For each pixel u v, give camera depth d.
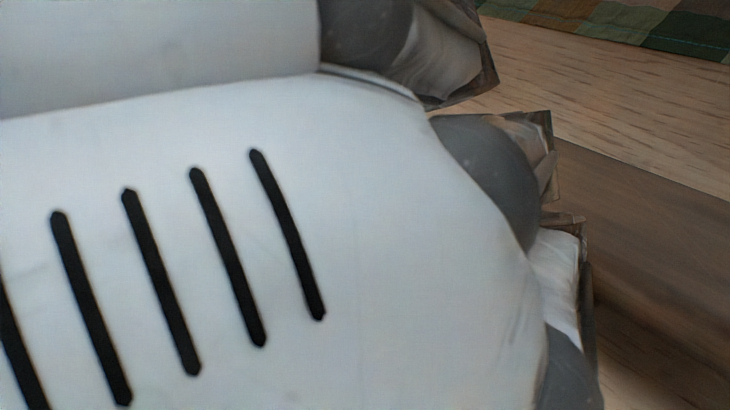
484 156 0.051
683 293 0.137
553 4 0.277
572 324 0.067
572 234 0.113
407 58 0.061
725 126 0.193
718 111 0.198
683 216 0.148
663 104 0.211
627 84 0.226
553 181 0.108
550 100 0.242
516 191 0.052
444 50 0.075
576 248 0.106
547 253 0.098
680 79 0.214
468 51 0.086
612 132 0.216
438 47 0.071
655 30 0.233
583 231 0.115
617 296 0.161
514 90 0.257
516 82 0.260
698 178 0.187
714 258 0.138
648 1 0.245
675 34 0.227
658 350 0.163
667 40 0.227
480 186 0.050
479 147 0.052
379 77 0.053
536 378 0.052
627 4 0.251
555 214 0.120
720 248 0.139
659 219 0.151
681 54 0.220
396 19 0.052
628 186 0.161
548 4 0.279
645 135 0.208
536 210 0.054
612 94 0.227
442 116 0.069
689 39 0.222
